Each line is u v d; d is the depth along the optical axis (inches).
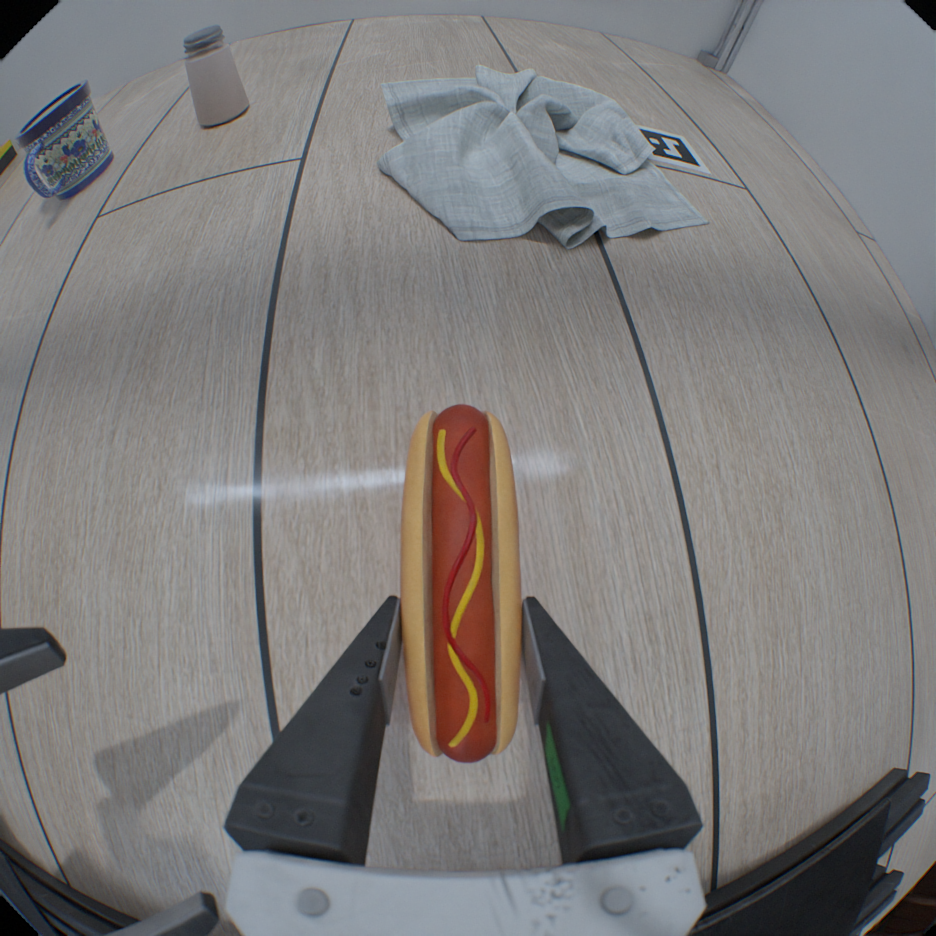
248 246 9.03
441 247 9.46
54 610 6.00
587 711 4.19
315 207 9.60
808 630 7.65
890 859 5.47
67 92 6.20
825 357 10.15
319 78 12.30
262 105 11.42
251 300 8.55
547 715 4.50
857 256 12.74
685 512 8.13
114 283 8.42
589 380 8.75
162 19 10.11
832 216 13.49
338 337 8.45
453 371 8.47
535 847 5.96
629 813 2.86
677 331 9.49
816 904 3.96
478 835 5.97
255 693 6.32
